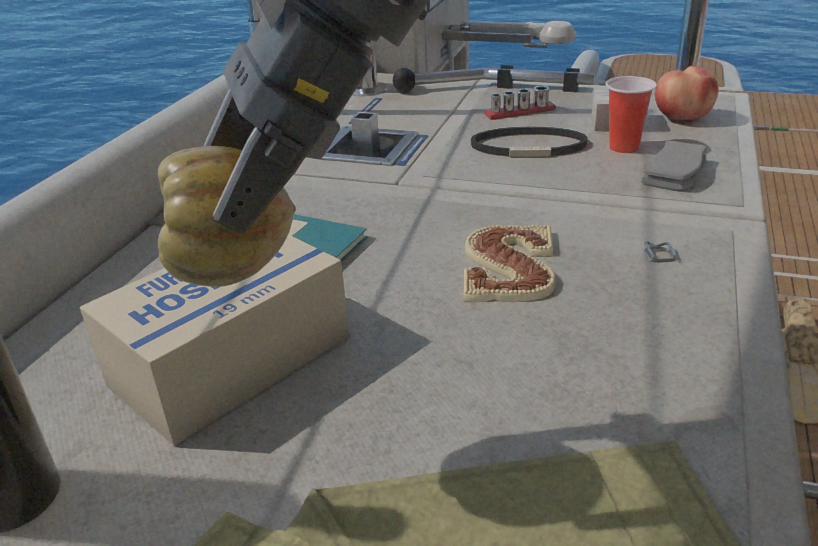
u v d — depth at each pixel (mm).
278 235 481
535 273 806
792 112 5801
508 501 561
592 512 549
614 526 538
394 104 1335
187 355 607
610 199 981
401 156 1135
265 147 423
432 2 1532
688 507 549
